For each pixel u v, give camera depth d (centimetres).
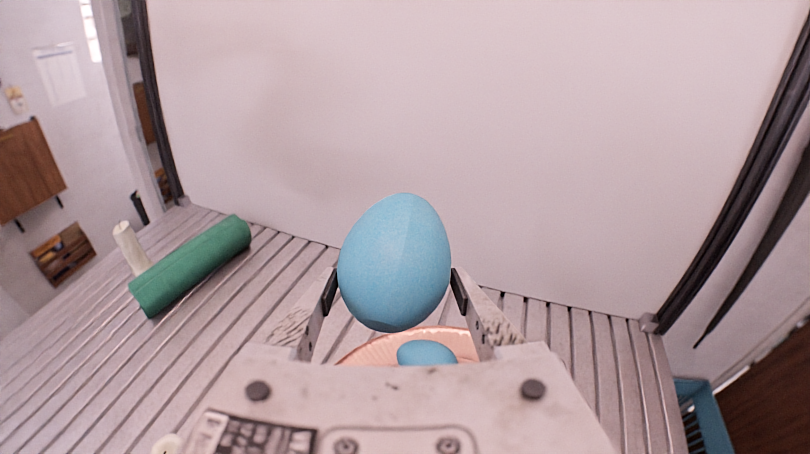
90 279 41.2
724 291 42.5
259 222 61.0
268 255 53.2
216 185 60.2
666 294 36.0
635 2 19.1
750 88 16.9
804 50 11.2
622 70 24.2
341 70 36.6
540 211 38.1
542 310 44.2
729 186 23.7
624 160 29.7
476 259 46.3
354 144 42.6
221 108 47.2
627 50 22.6
